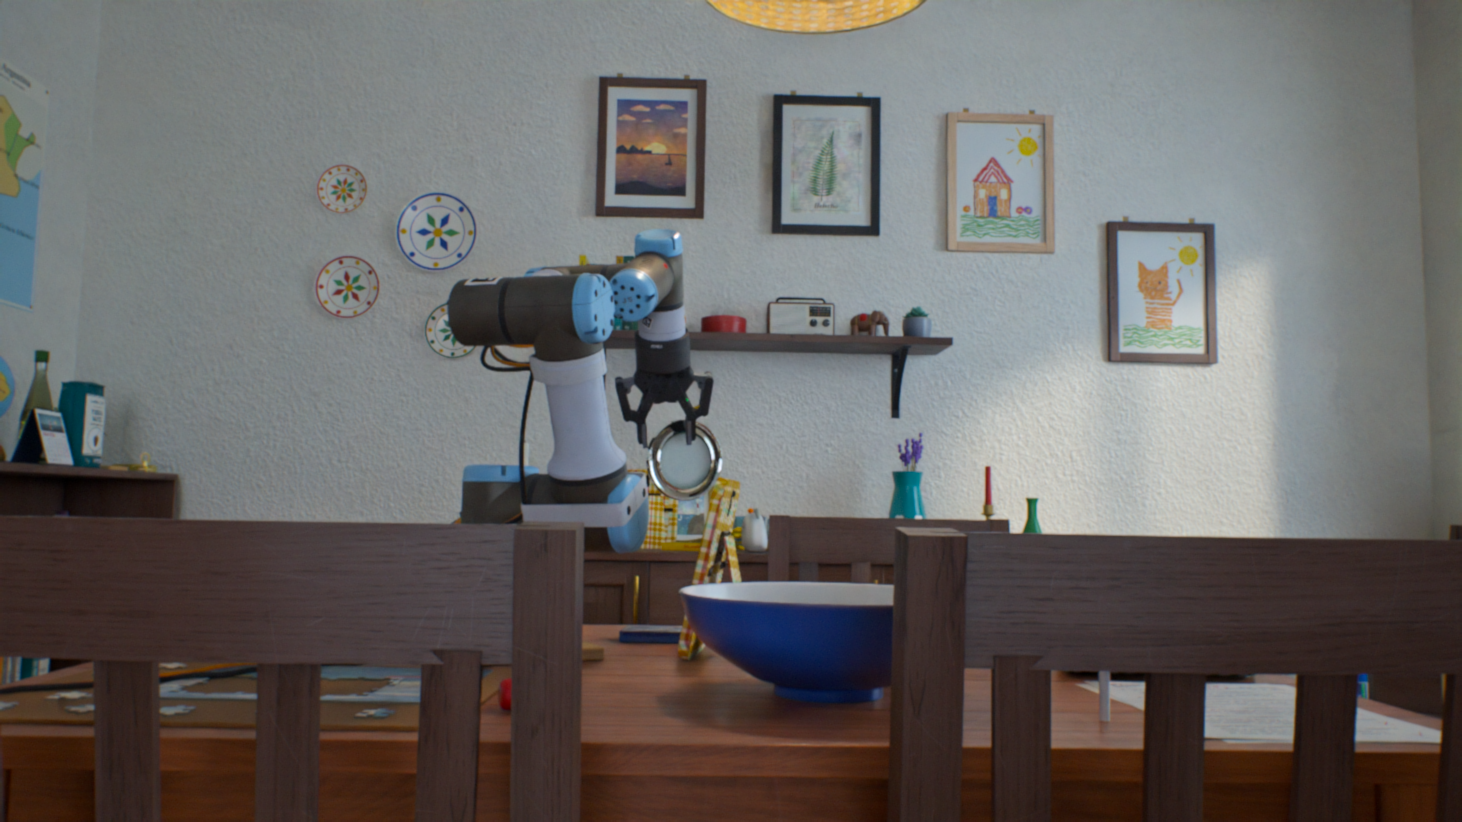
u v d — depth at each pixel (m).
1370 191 3.445
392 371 3.310
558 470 1.271
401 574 0.625
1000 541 0.649
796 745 0.850
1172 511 3.337
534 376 1.258
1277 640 0.641
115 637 0.616
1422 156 3.441
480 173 3.372
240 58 3.384
